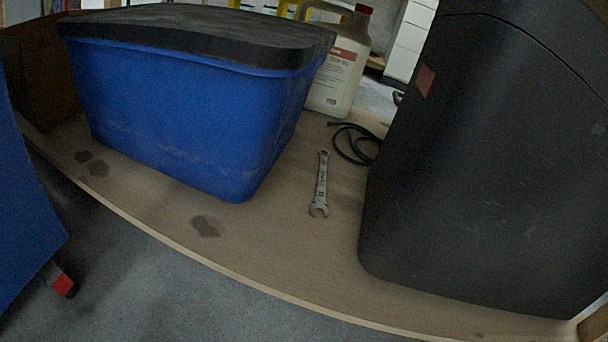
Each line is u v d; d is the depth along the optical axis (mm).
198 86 232
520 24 110
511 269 218
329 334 379
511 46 122
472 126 164
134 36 200
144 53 224
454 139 178
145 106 270
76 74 275
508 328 239
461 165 181
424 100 246
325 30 383
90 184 291
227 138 262
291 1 658
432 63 248
